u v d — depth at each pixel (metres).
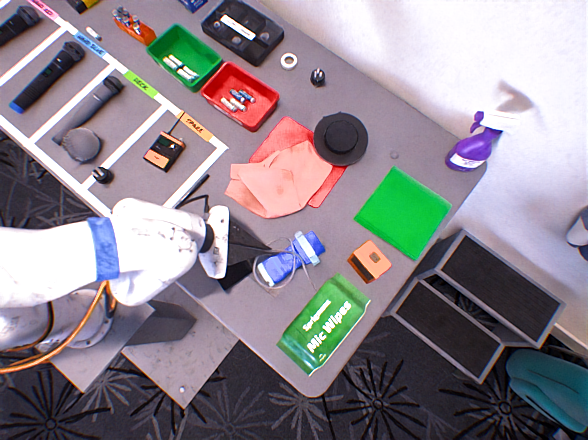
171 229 0.510
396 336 1.592
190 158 0.995
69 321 0.715
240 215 0.956
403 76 1.000
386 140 1.013
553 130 0.826
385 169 0.991
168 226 0.510
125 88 1.049
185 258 0.506
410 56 0.931
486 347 1.391
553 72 0.725
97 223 0.447
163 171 0.985
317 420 1.506
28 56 1.073
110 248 0.435
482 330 1.408
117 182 0.976
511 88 0.813
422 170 0.991
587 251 0.866
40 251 0.407
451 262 1.271
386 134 1.018
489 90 0.855
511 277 1.260
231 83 1.052
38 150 0.997
